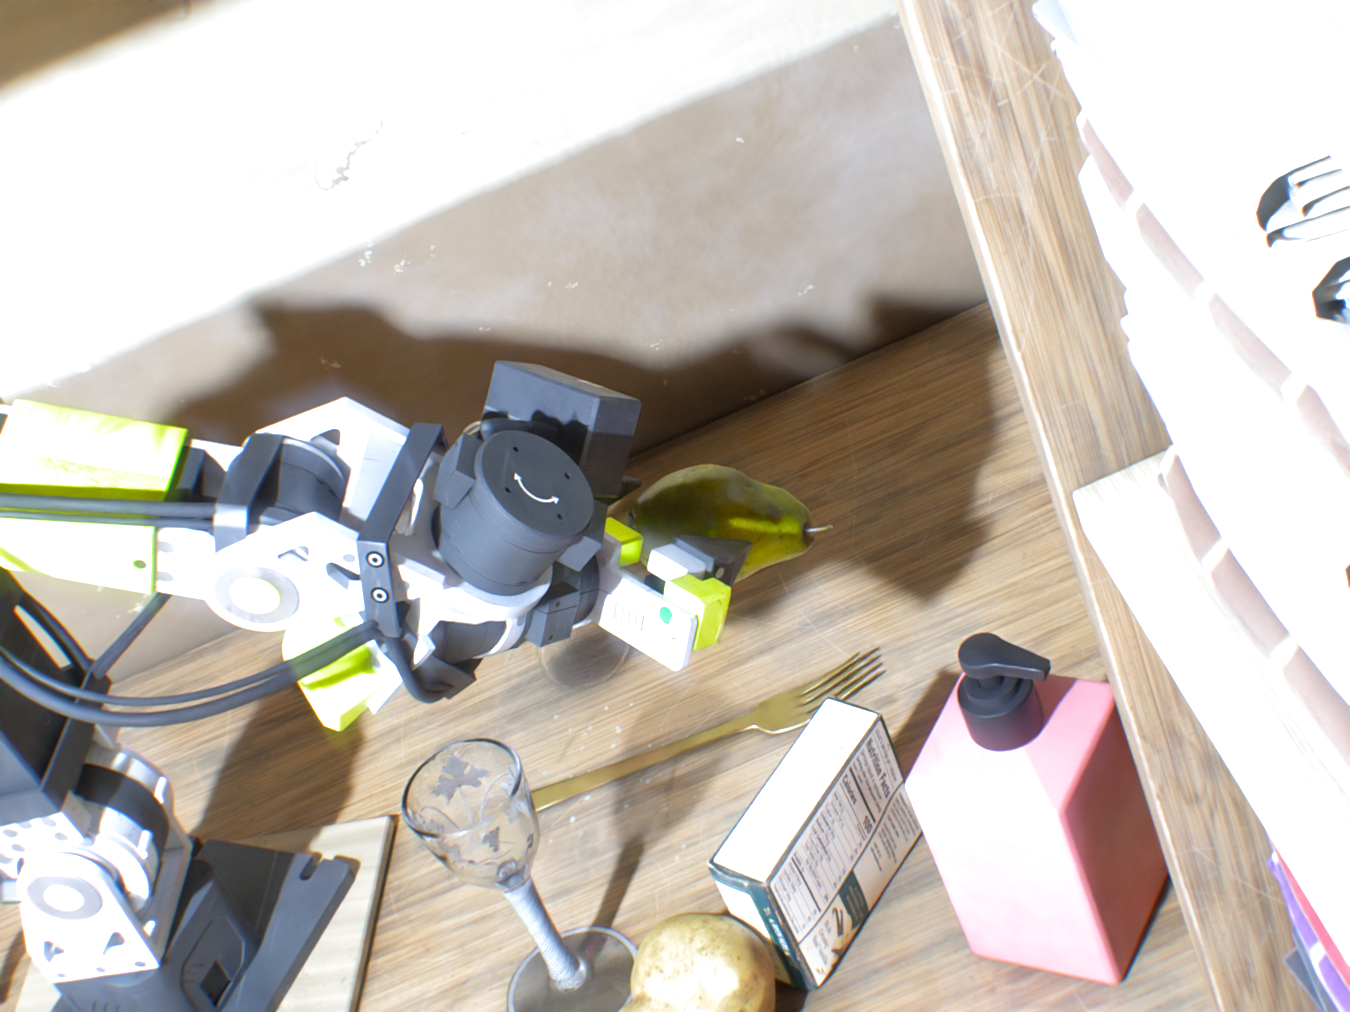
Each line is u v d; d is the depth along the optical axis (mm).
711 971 1210
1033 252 833
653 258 1530
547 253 1510
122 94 1385
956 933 1260
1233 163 566
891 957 1262
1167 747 982
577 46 1438
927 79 789
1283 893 1049
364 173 1449
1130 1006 1199
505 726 1465
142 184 1418
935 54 781
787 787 1241
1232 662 815
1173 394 757
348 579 1113
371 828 1425
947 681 1383
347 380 1525
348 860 1413
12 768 1218
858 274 1575
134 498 1115
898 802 1290
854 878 1263
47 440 1131
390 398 1540
